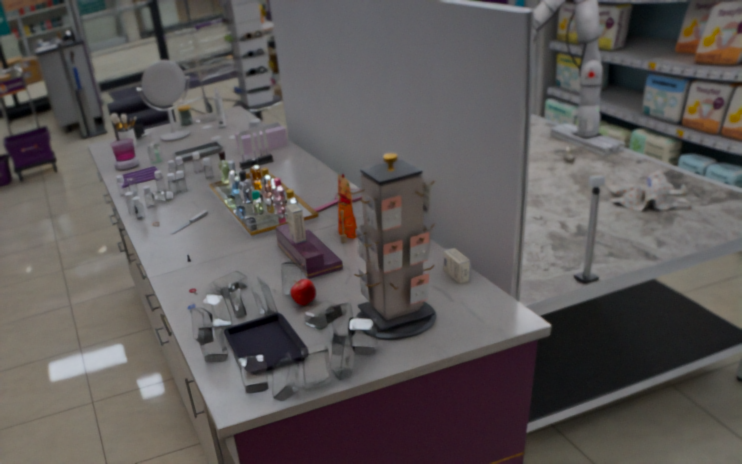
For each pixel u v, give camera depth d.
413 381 1.775
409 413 1.836
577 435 2.793
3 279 5.025
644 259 2.325
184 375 2.692
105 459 3.208
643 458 2.633
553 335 2.941
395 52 2.313
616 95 4.474
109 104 4.628
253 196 2.509
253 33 4.557
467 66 1.969
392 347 1.833
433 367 1.764
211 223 2.698
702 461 2.563
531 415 2.580
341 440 1.827
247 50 4.613
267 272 2.295
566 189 2.852
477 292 1.970
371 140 2.718
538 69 4.756
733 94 3.540
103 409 3.526
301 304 2.067
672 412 2.795
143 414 3.432
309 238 2.366
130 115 4.689
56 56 7.498
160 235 2.694
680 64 3.725
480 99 1.973
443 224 2.423
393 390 1.775
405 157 2.513
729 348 2.693
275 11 3.144
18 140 6.561
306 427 1.769
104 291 4.580
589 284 2.257
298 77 3.177
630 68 4.494
